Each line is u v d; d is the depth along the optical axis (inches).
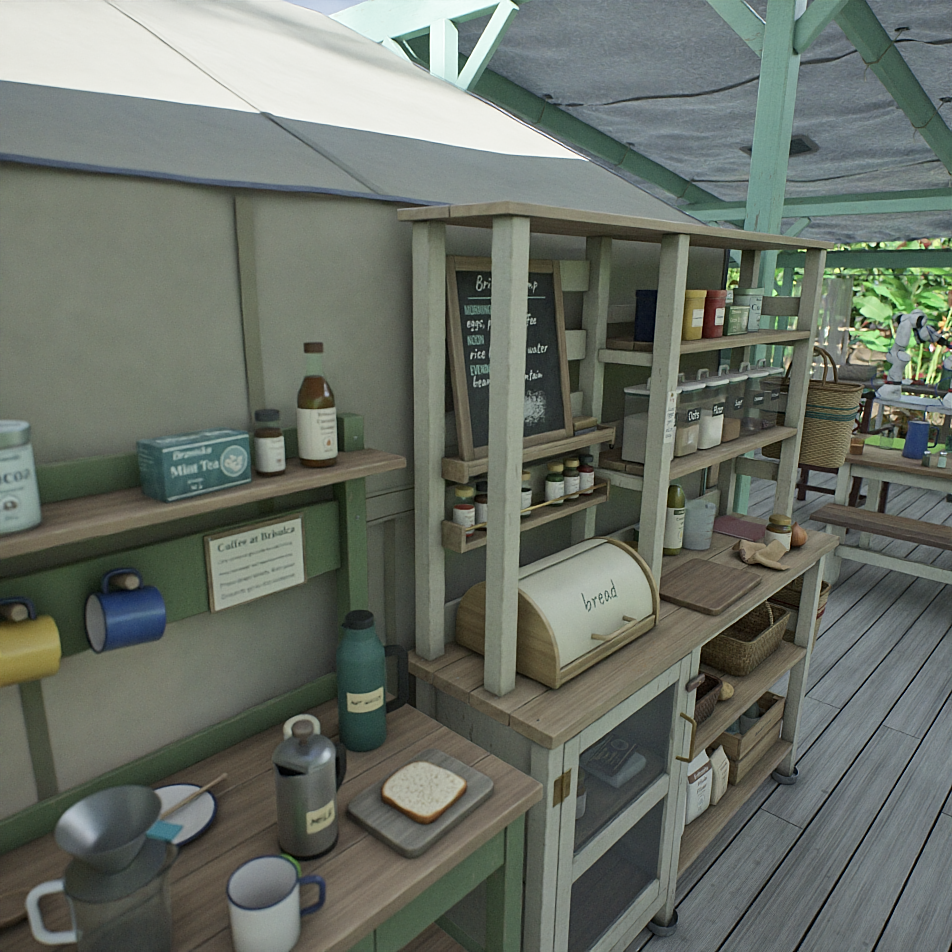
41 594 39.47
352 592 54.37
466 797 44.93
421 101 100.50
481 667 59.87
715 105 160.23
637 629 64.30
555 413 64.54
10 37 55.31
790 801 96.73
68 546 42.13
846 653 135.77
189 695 50.21
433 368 54.72
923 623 148.20
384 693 50.51
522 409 50.84
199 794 44.78
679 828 74.26
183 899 38.18
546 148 101.13
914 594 162.06
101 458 40.54
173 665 48.98
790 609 96.94
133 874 33.12
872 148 179.09
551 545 79.13
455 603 63.47
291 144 56.66
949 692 123.18
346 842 42.18
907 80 138.75
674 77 149.89
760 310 83.53
